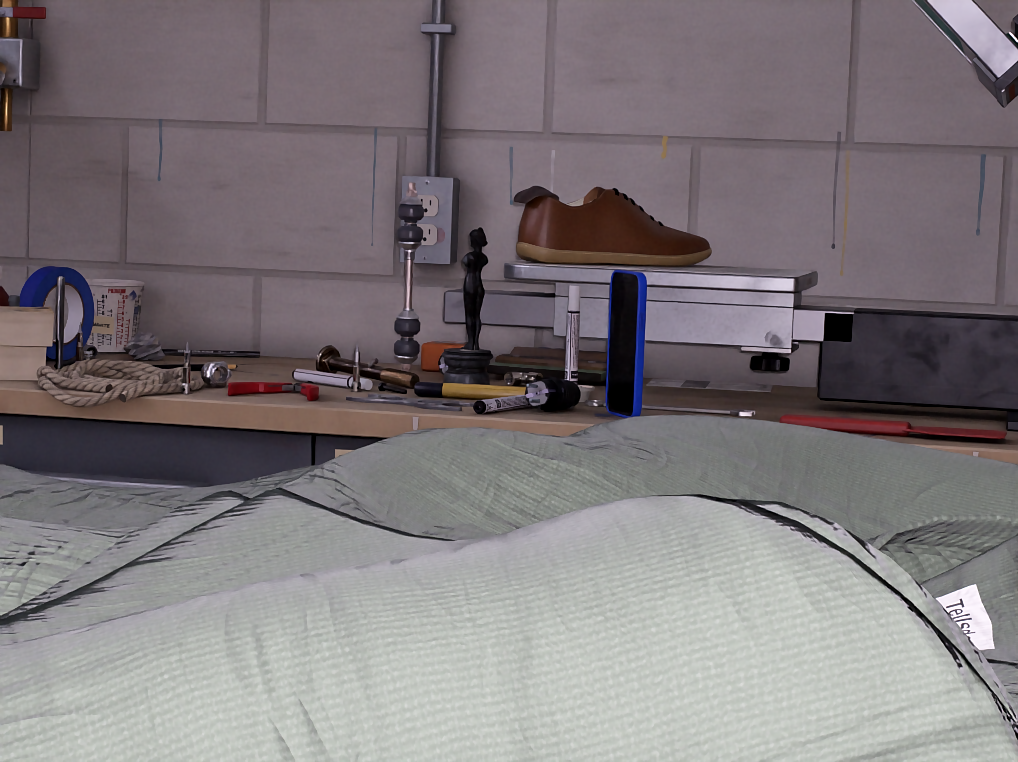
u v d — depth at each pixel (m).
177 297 3.126
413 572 0.424
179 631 0.410
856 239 2.908
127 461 2.520
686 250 2.711
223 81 3.086
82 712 0.398
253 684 0.400
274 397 2.530
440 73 2.997
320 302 3.080
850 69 2.893
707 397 2.733
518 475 0.650
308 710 0.398
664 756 0.397
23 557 0.513
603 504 0.456
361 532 0.510
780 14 2.907
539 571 0.418
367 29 3.033
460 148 3.017
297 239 3.080
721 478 0.676
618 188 2.973
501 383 2.817
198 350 3.056
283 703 0.399
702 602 0.408
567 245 2.640
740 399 2.723
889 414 2.605
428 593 0.415
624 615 0.406
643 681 0.399
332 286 3.074
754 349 2.624
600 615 0.407
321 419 2.444
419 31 3.017
